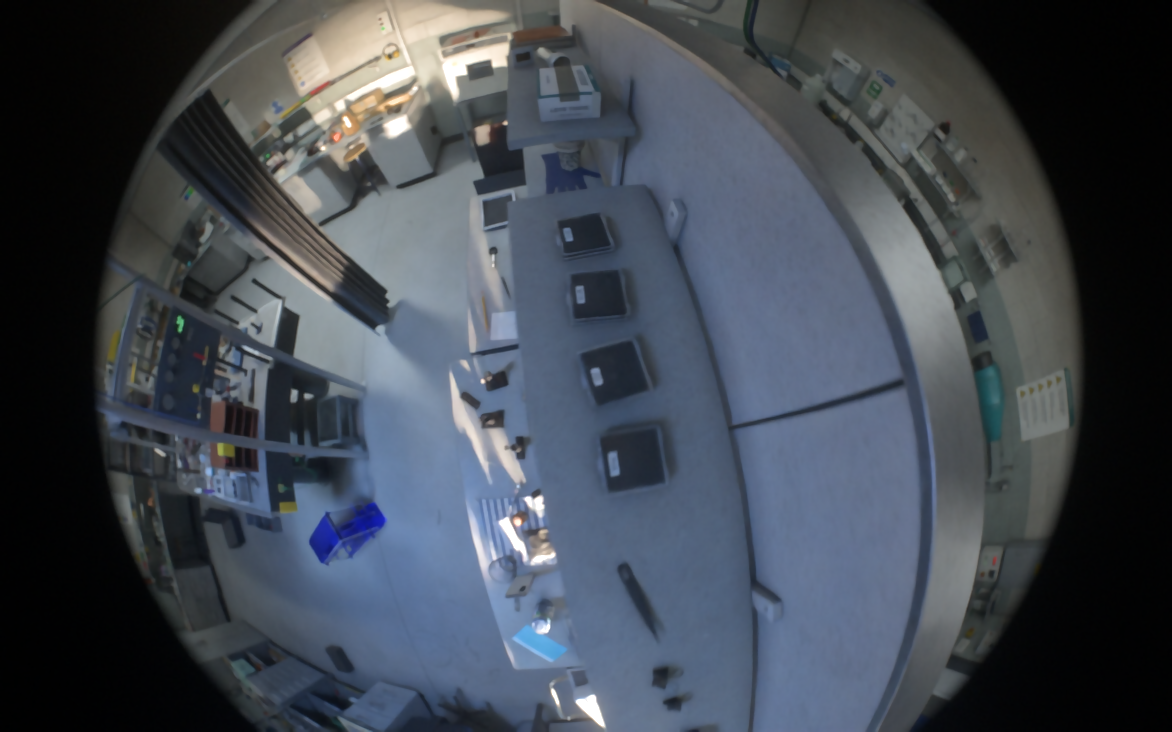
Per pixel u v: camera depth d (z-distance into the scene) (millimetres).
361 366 1954
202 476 779
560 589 813
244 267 2312
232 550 1287
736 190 220
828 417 167
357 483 1704
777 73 217
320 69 1060
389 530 1622
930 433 80
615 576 265
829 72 1332
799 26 1226
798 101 159
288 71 819
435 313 2067
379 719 643
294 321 1272
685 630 241
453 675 1275
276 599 1234
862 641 86
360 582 1469
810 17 1006
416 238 2279
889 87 853
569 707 1220
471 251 1158
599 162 740
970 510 62
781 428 228
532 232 378
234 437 667
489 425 957
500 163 1513
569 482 294
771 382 237
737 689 202
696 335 338
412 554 1582
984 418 773
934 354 91
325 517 1164
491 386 993
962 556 53
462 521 1671
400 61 1478
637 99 353
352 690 950
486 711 1102
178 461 752
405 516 1660
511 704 1210
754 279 235
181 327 393
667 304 348
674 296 351
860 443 135
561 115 352
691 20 1491
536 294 351
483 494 903
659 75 260
